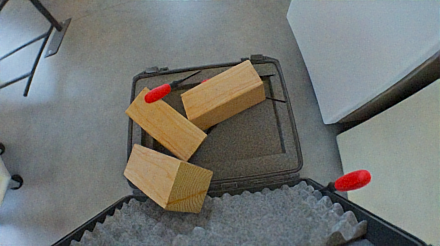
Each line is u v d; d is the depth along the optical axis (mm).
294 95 629
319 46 502
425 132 215
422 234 198
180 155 422
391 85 295
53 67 712
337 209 267
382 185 326
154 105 437
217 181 457
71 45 753
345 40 377
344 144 482
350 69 381
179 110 564
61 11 885
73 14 852
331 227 226
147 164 352
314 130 587
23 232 444
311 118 601
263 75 549
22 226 452
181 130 433
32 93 666
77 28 797
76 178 536
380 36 266
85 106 630
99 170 548
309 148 567
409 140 253
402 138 271
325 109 526
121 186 532
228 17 761
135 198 430
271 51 694
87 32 776
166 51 702
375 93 330
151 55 698
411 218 231
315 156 558
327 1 406
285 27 740
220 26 742
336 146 566
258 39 715
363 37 314
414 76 260
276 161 480
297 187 403
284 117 520
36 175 532
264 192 418
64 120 612
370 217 198
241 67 459
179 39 722
